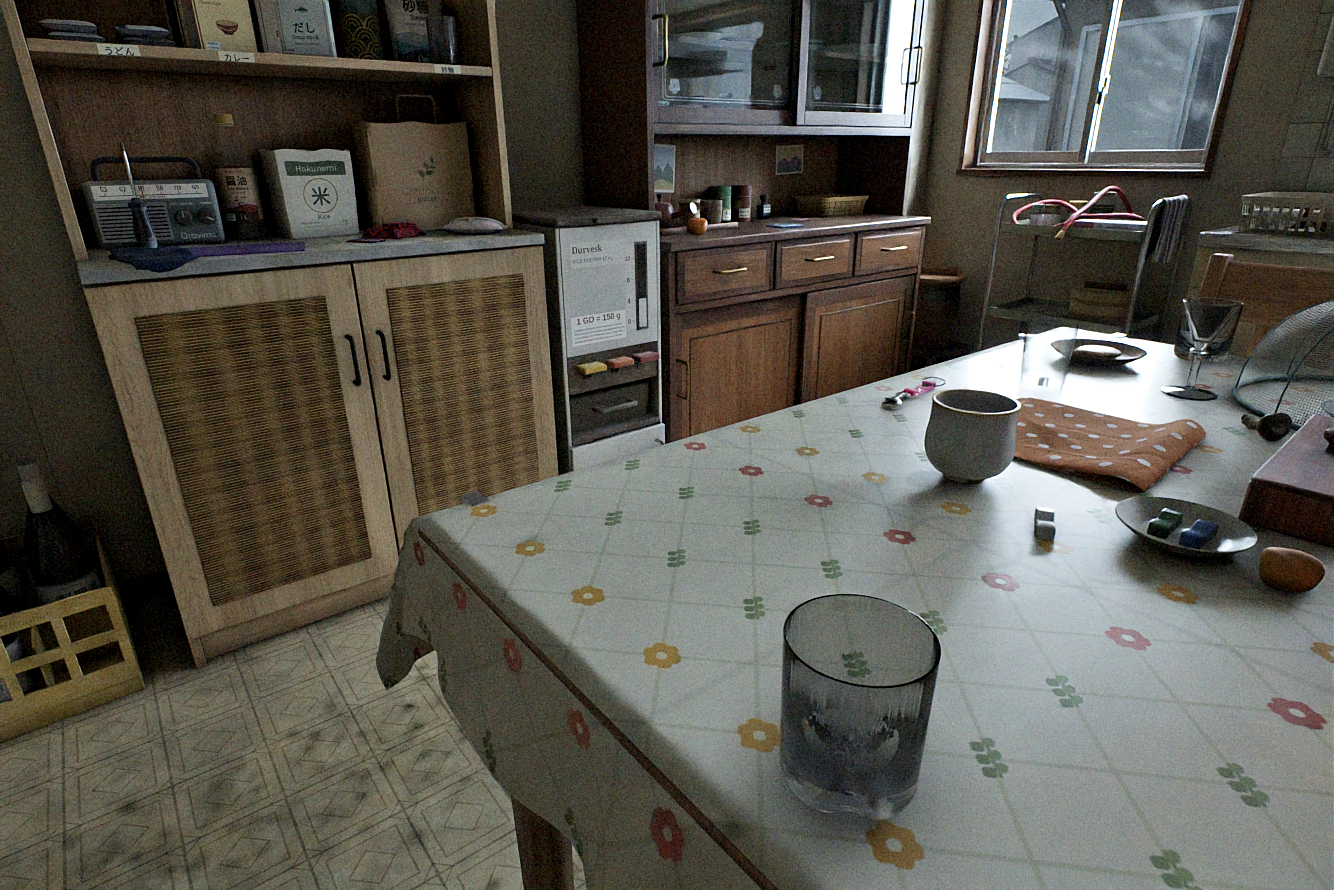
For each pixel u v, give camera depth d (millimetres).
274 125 1723
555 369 1939
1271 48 2295
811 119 2329
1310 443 735
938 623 539
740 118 2183
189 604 1520
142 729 1419
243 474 1510
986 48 3027
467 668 601
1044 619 542
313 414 1561
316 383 1547
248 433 1494
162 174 1621
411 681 1540
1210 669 488
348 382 1590
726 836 374
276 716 1448
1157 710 453
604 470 807
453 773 1309
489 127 1813
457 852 1160
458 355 1724
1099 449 830
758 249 2213
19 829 1210
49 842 1186
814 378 2568
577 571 612
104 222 1502
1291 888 343
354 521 1683
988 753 422
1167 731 436
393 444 1691
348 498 1659
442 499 1804
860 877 351
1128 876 350
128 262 1316
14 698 1384
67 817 1231
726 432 913
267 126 1715
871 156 2786
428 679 1546
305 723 1429
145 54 1349
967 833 373
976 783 402
